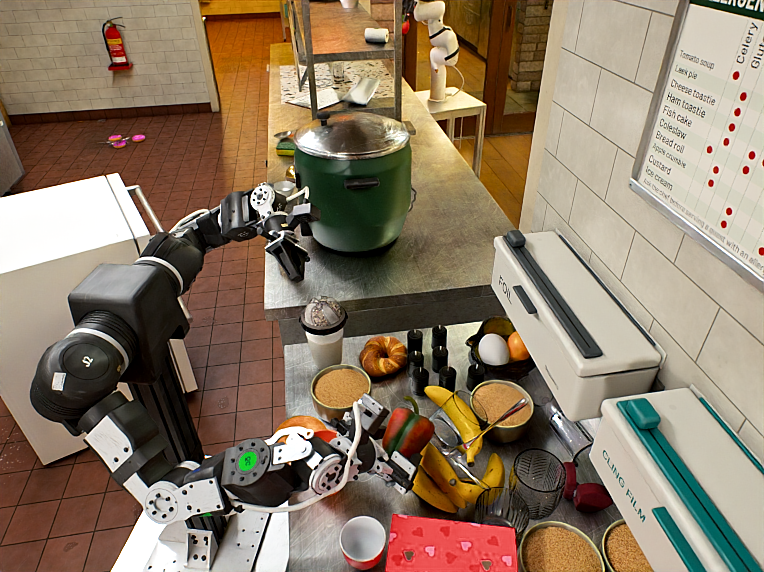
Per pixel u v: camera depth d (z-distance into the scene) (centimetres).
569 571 75.7
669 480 62.7
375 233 148.4
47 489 195.1
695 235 70.2
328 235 149.8
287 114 258.7
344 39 207.0
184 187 402.7
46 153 462.8
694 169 69.8
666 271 78.4
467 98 341.2
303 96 280.4
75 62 502.3
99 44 497.1
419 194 185.8
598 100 91.2
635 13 79.0
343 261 151.8
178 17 495.1
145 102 532.6
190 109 543.3
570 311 88.1
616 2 83.3
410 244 158.8
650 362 80.7
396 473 78.1
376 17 403.5
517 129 481.8
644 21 77.2
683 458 65.7
